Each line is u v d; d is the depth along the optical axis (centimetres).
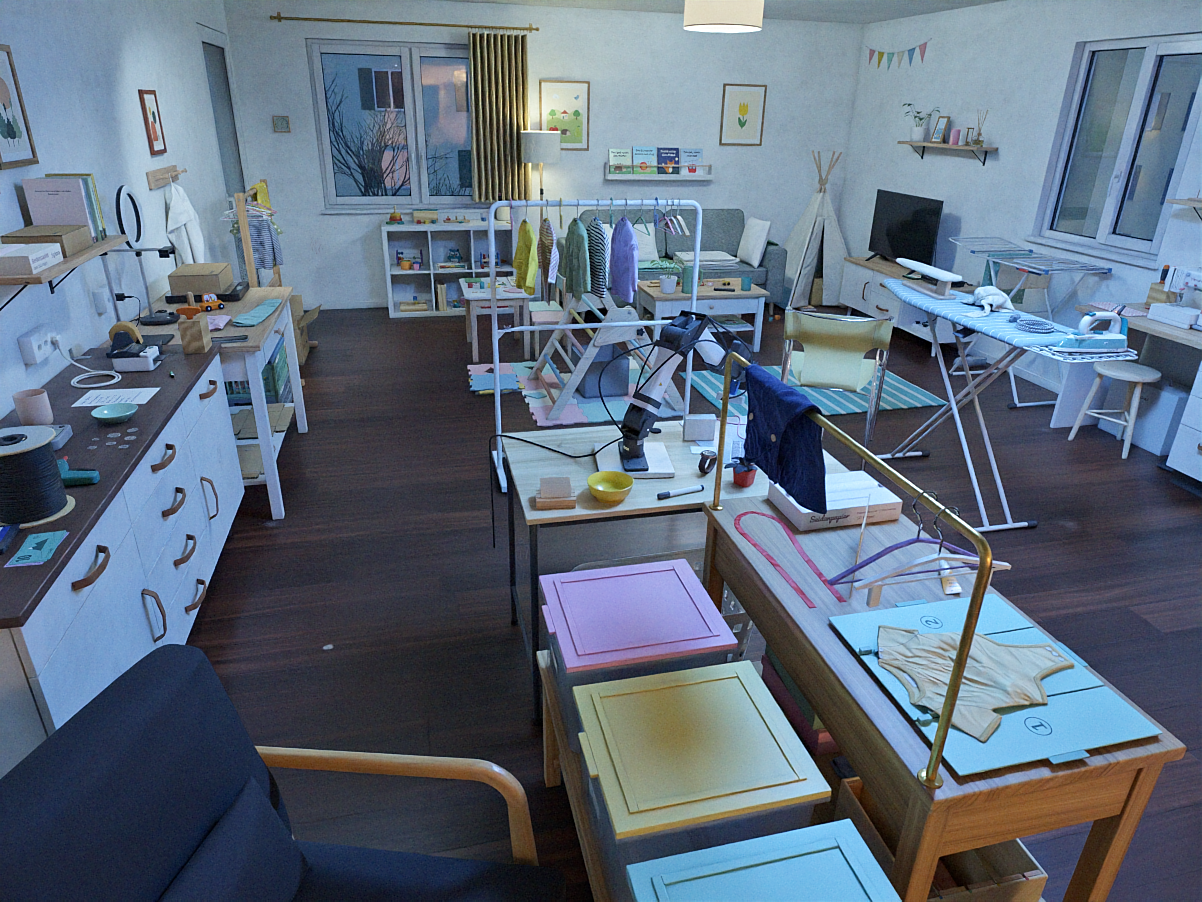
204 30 515.0
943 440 439.3
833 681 140.4
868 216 718.1
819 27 691.0
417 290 698.0
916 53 633.0
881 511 191.4
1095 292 484.7
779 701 206.3
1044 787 119.4
